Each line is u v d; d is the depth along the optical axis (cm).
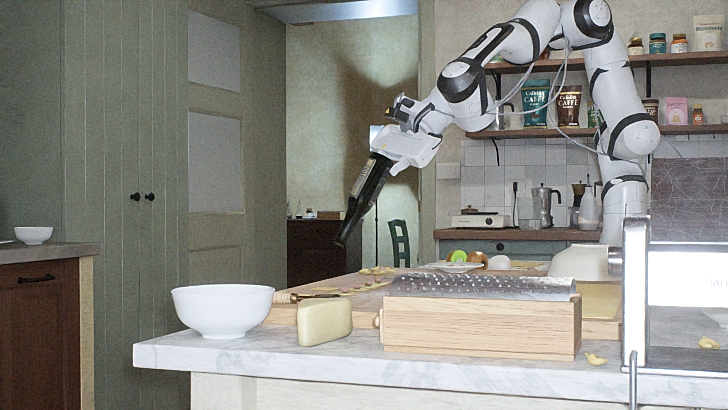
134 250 330.9
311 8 481.2
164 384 350.3
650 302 89.6
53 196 294.7
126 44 325.9
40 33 296.0
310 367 100.4
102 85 312.2
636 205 219.5
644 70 407.5
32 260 252.4
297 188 847.2
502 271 185.6
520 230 377.5
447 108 205.1
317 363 100.1
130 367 328.3
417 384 96.2
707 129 377.9
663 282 89.2
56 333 266.8
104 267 313.4
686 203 98.6
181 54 362.5
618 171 224.2
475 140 433.5
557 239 367.6
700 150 398.3
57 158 294.0
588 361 93.3
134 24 330.7
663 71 404.6
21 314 252.4
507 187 428.3
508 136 411.3
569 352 95.4
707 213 96.8
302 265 797.8
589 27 210.3
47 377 262.9
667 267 89.1
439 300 100.1
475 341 98.8
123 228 324.3
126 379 325.9
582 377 90.2
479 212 400.0
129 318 327.8
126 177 326.0
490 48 198.8
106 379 314.3
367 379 98.1
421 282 102.6
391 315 101.9
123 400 324.2
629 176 220.9
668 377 87.5
